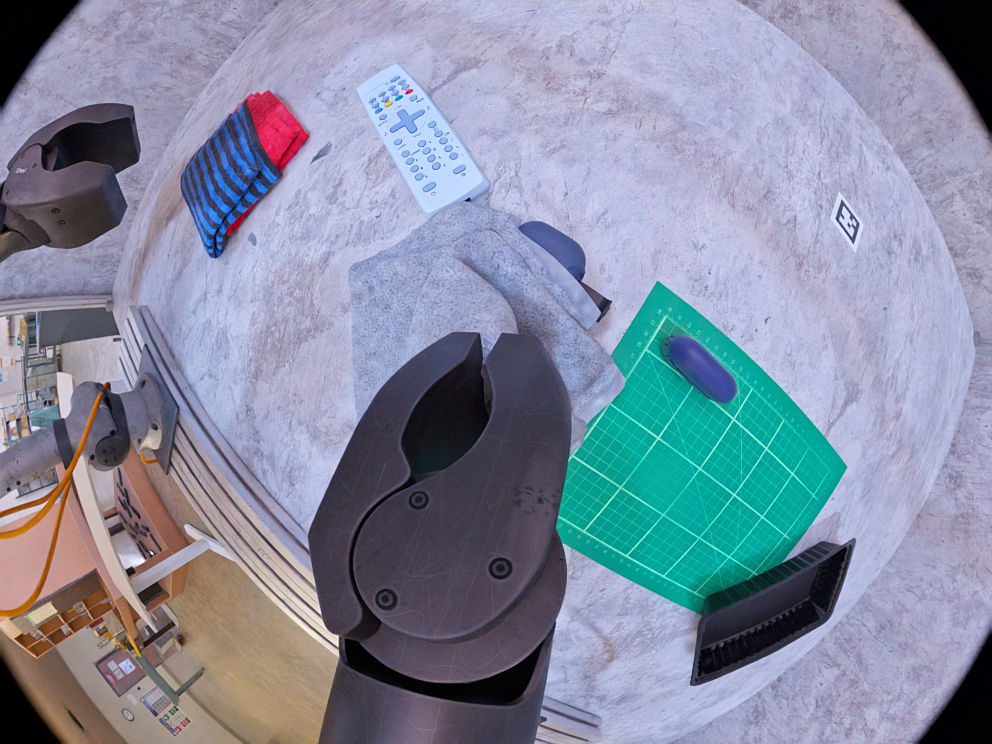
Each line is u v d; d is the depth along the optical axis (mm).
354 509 88
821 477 230
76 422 187
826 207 196
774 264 222
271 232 304
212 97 305
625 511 273
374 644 72
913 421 188
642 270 249
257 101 256
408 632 64
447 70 249
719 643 267
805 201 203
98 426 207
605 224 249
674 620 279
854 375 213
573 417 226
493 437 101
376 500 89
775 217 215
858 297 201
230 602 1622
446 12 235
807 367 226
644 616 284
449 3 231
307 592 309
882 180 158
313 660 1522
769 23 147
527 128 247
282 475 338
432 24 240
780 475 241
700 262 238
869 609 186
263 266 310
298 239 298
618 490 272
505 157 255
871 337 201
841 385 218
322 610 67
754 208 219
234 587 1563
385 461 98
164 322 360
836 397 221
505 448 98
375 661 97
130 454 1599
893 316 187
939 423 167
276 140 261
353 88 267
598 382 249
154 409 305
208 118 310
